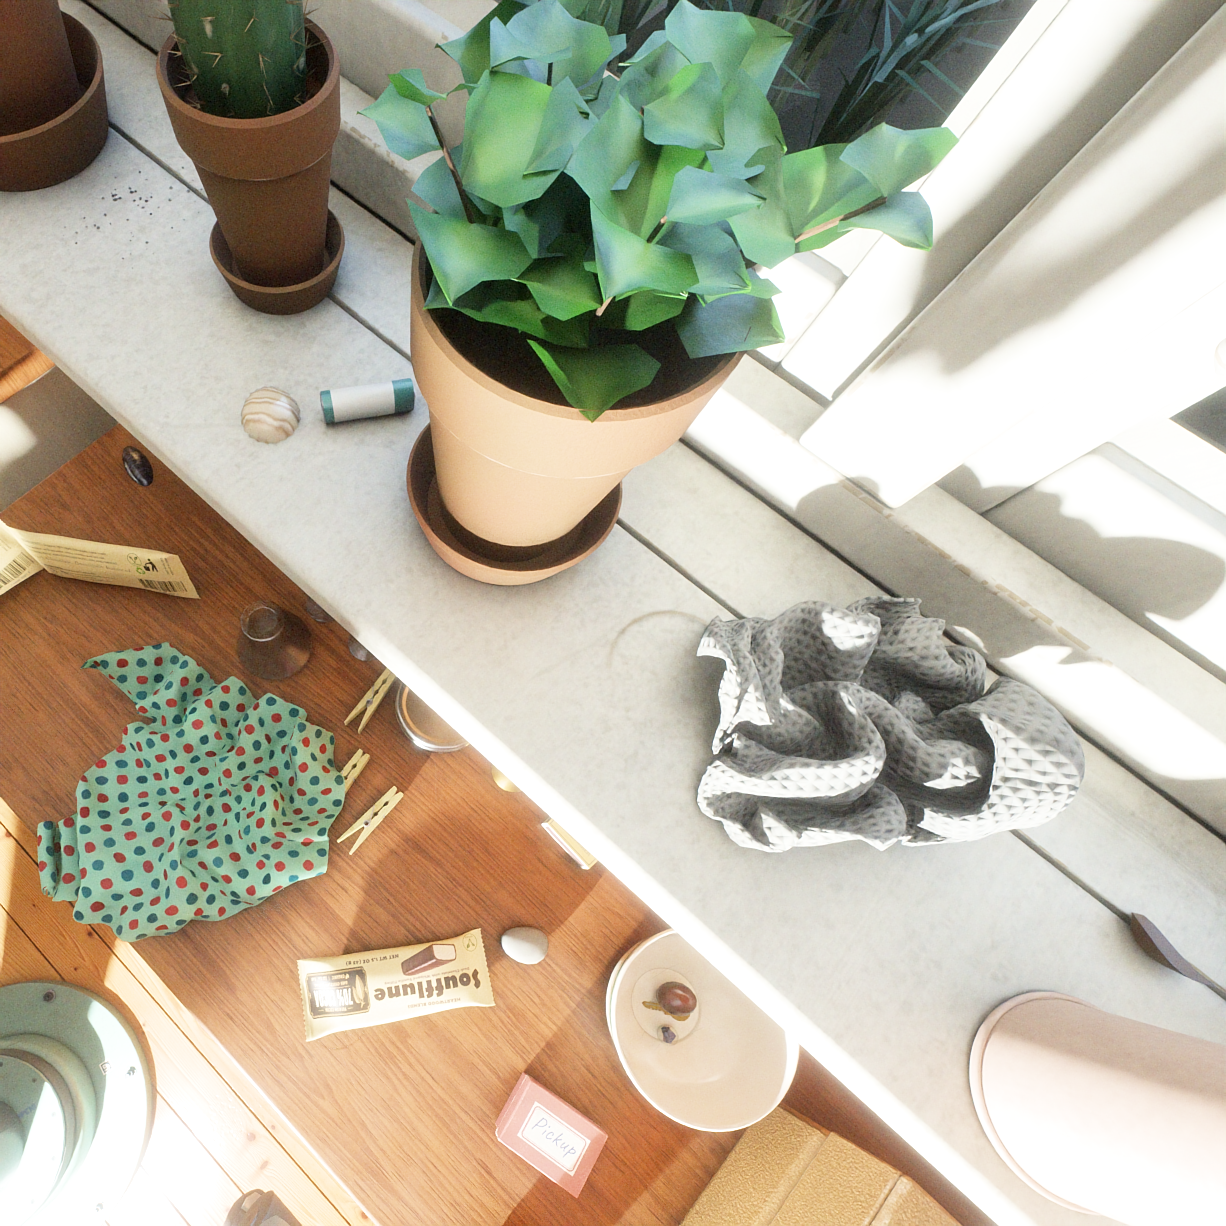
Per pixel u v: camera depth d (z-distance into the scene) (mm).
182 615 498
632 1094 410
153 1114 1052
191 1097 1060
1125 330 153
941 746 197
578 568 252
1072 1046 184
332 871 446
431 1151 399
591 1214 391
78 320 283
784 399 240
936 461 204
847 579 253
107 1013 1069
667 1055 405
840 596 251
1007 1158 194
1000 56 162
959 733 207
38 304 285
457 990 410
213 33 192
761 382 242
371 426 270
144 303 286
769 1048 380
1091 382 183
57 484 529
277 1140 1051
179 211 302
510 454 162
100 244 296
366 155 281
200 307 286
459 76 251
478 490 196
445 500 228
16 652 488
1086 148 138
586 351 152
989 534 225
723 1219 359
